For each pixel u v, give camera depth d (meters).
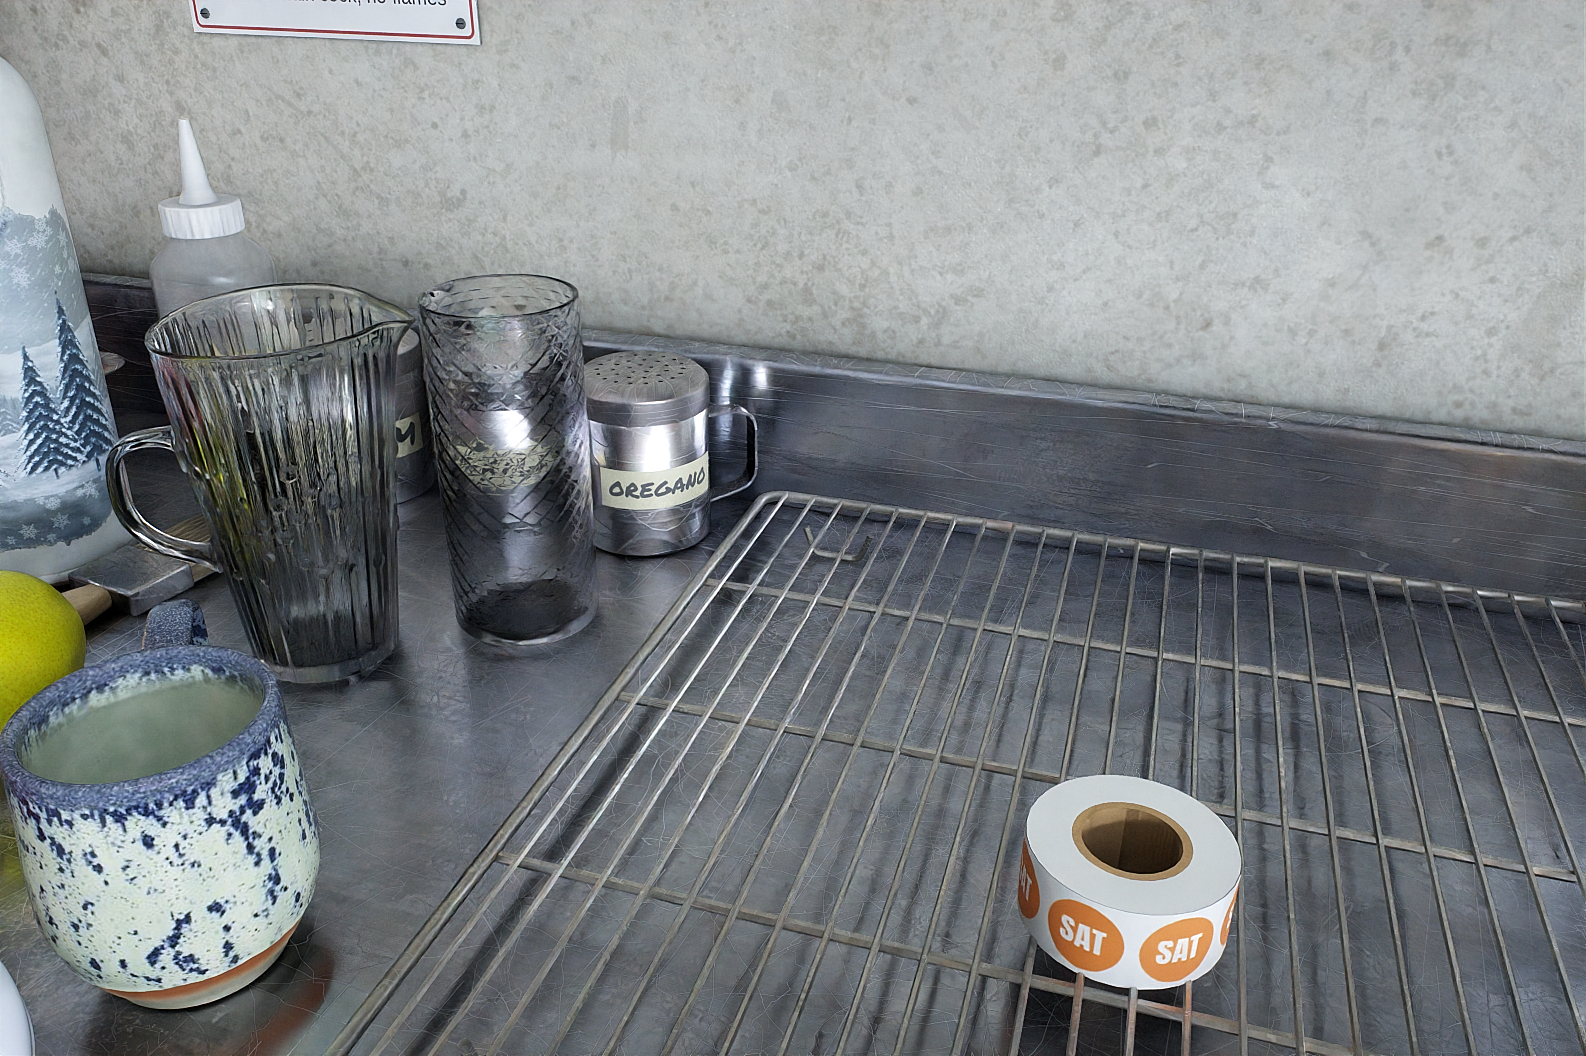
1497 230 0.602
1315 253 0.632
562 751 0.493
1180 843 0.406
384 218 0.796
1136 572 0.674
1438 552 0.633
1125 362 0.685
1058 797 0.424
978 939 0.406
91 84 0.823
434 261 0.797
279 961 0.424
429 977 0.390
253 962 0.401
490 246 0.780
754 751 0.530
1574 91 0.570
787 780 0.513
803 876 0.432
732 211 0.720
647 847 0.476
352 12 0.741
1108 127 0.638
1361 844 0.480
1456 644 0.570
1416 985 0.418
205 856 0.371
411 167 0.774
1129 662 0.594
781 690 0.571
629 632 0.615
